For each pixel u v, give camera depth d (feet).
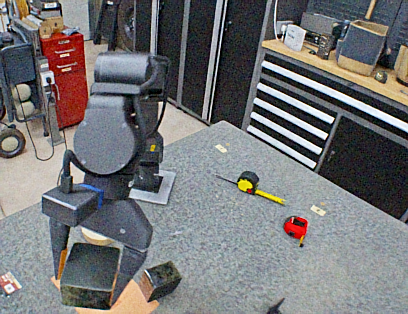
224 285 2.200
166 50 9.127
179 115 9.579
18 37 7.324
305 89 6.215
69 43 7.016
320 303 2.121
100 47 14.600
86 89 8.032
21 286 1.949
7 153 6.829
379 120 5.262
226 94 7.958
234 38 7.101
